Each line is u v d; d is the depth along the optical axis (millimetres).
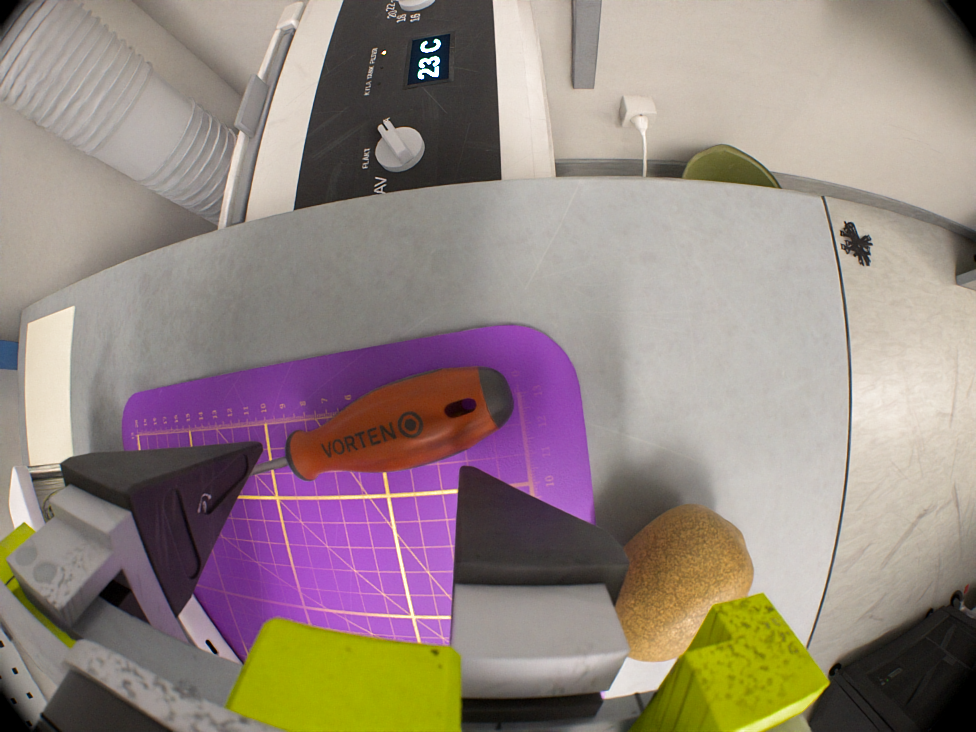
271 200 344
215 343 159
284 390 148
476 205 144
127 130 283
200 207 479
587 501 129
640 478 129
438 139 319
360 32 347
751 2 355
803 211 124
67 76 159
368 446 115
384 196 150
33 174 217
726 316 128
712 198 131
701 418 127
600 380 134
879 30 249
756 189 128
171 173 382
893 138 519
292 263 155
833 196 902
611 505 130
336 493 142
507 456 134
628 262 134
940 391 783
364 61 341
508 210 142
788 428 121
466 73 321
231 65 511
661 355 131
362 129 332
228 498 89
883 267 866
